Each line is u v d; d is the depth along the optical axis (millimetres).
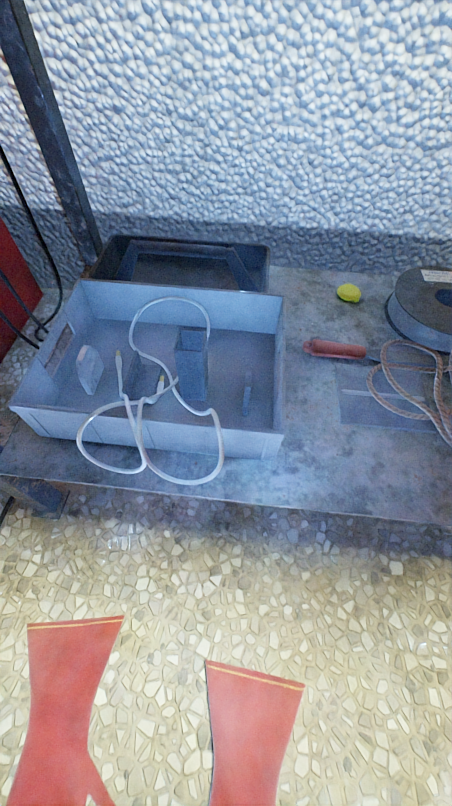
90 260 757
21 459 492
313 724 510
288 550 644
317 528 667
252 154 701
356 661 552
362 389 565
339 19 541
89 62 614
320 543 652
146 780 477
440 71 577
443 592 609
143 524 667
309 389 571
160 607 588
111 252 711
